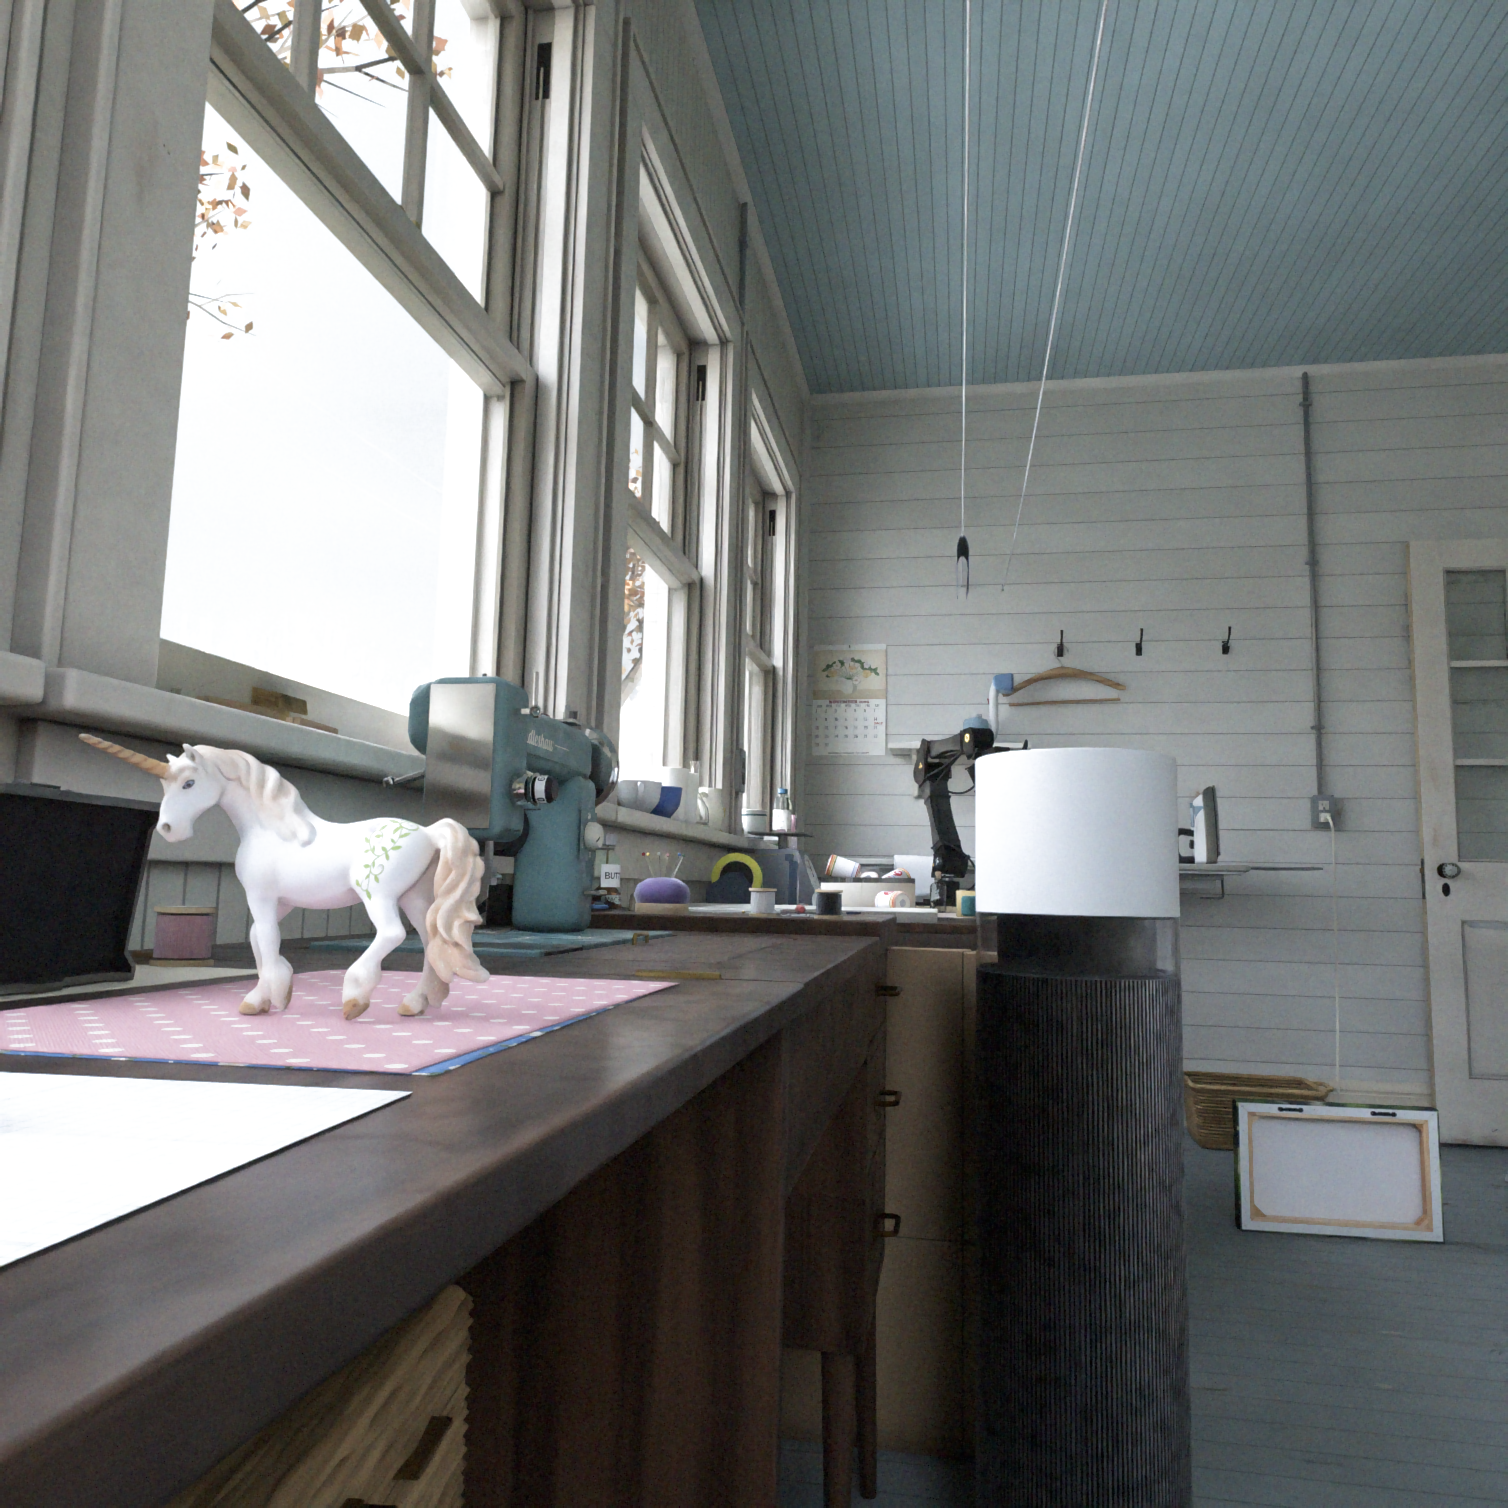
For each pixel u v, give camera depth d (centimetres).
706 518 289.3
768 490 405.4
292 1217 17.3
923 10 247.4
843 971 85.1
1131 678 408.7
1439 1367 191.1
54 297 74.9
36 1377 11.6
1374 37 252.3
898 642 426.1
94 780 77.4
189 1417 12.4
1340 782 391.5
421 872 41.0
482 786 84.8
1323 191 307.5
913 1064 156.3
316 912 107.2
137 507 81.2
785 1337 120.3
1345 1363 191.9
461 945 39.9
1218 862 395.7
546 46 183.4
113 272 78.8
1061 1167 122.4
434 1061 31.7
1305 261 341.5
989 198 314.0
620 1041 37.3
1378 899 384.8
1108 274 351.1
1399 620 394.3
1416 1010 378.5
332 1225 16.9
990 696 404.7
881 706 423.6
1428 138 285.2
